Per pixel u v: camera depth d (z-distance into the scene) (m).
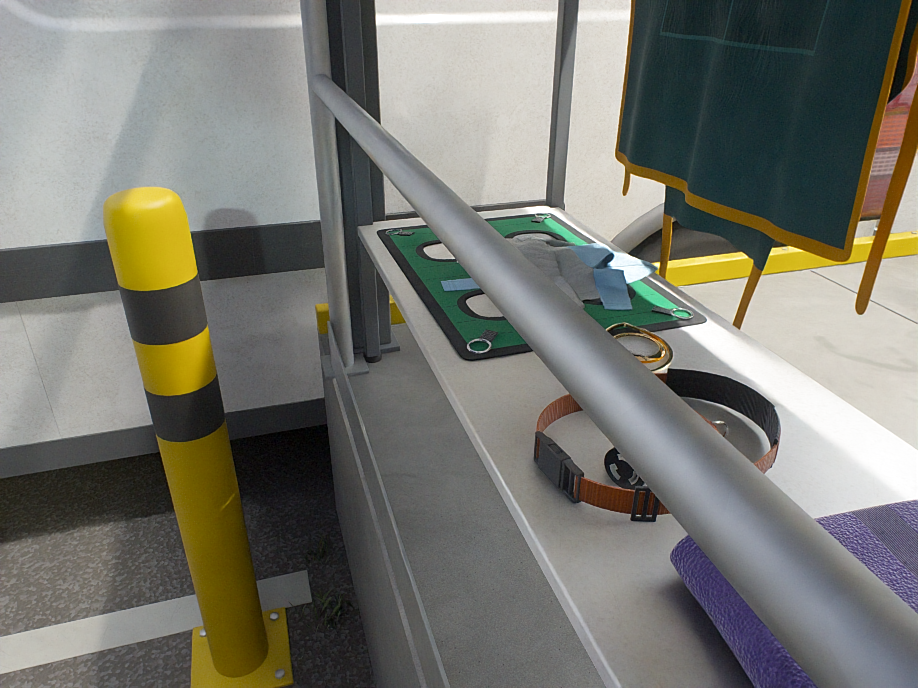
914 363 1.449
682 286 1.804
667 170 1.158
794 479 0.654
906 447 0.698
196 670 1.420
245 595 1.330
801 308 1.688
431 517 1.040
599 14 1.521
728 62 0.960
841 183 0.815
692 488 0.234
